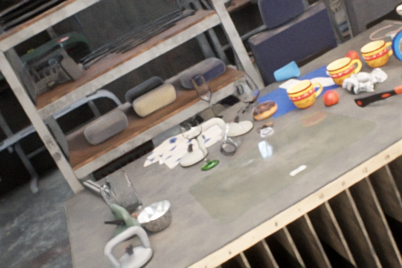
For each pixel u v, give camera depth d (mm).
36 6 3136
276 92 2634
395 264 2007
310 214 2089
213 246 1679
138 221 2012
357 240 2000
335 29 5210
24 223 5506
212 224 1802
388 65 2298
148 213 1991
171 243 1814
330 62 2663
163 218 1895
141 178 2452
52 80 3299
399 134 1754
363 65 2429
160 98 3251
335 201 2006
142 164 2605
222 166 2170
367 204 1962
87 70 3274
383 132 1814
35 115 2956
